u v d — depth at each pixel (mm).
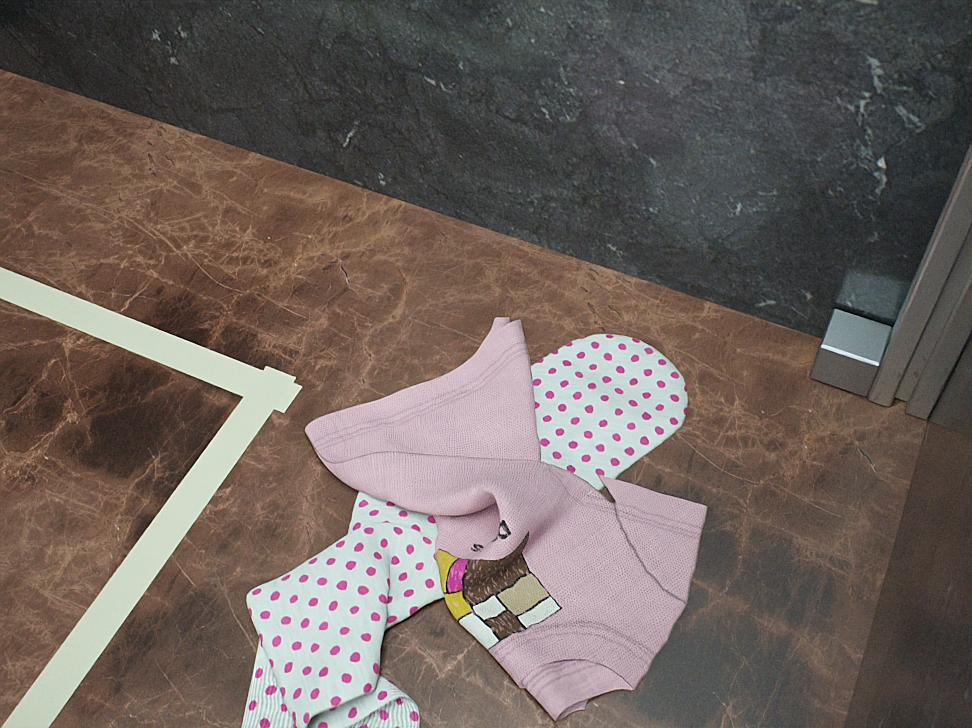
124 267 821
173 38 837
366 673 599
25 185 879
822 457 706
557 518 668
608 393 735
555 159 752
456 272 811
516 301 792
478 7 686
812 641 630
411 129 794
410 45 735
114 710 615
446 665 626
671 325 775
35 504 698
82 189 874
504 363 734
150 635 642
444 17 704
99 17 858
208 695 619
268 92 834
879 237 679
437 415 726
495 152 773
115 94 923
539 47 688
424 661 628
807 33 599
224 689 621
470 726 605
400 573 657
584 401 730
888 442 711
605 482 693
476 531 665
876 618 624
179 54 848
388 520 675
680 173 712
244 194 867
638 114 692
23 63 949
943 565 468
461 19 699
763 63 625
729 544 669
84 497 700
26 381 758
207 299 800
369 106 796
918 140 617
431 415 727
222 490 701
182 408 741
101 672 628
